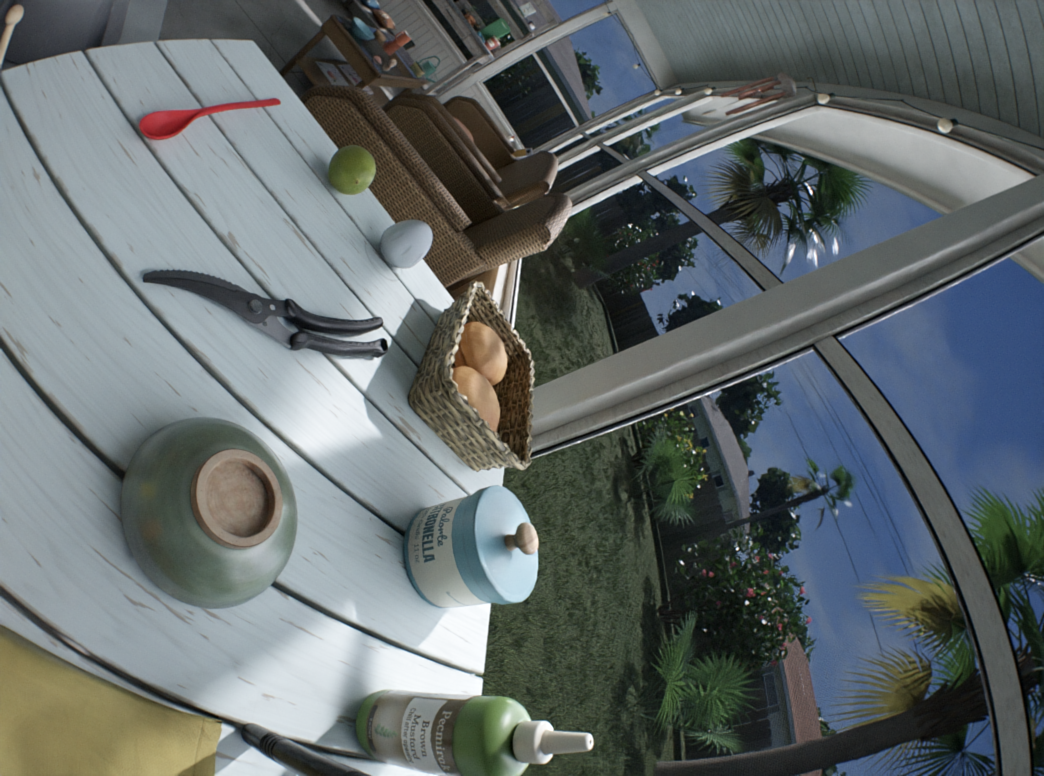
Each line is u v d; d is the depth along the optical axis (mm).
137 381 181
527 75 8185
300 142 397
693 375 586
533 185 1685
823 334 479
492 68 3113
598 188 1590
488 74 3158
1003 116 315
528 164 2271
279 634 207
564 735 174
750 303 568
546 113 8844
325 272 378
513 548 338
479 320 598
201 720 127
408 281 523
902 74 651
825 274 504
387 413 395
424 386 418
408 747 187
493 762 166
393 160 926
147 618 139
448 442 461
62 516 116
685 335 609
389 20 2544
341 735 203
